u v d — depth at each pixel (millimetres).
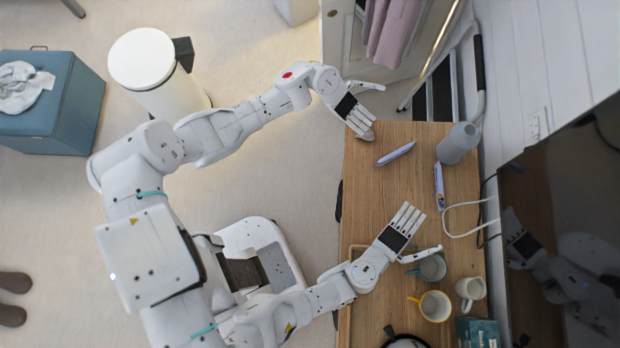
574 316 589
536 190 716
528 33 1054
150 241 526
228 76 2352
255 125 1024
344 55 1846
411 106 2099
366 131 1292
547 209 676
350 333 1162
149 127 726
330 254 2036
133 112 2310
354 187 1294
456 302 1182
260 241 1694
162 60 1710
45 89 1896
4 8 2561
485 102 1338
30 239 2120
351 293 1059
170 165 726
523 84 1072
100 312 1999
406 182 1292
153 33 1753
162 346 577
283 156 2196
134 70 1700
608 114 534
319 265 2023
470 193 1273
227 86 2333
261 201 2129
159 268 513
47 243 2110
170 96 1834
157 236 532
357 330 1166
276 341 891
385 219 1261
